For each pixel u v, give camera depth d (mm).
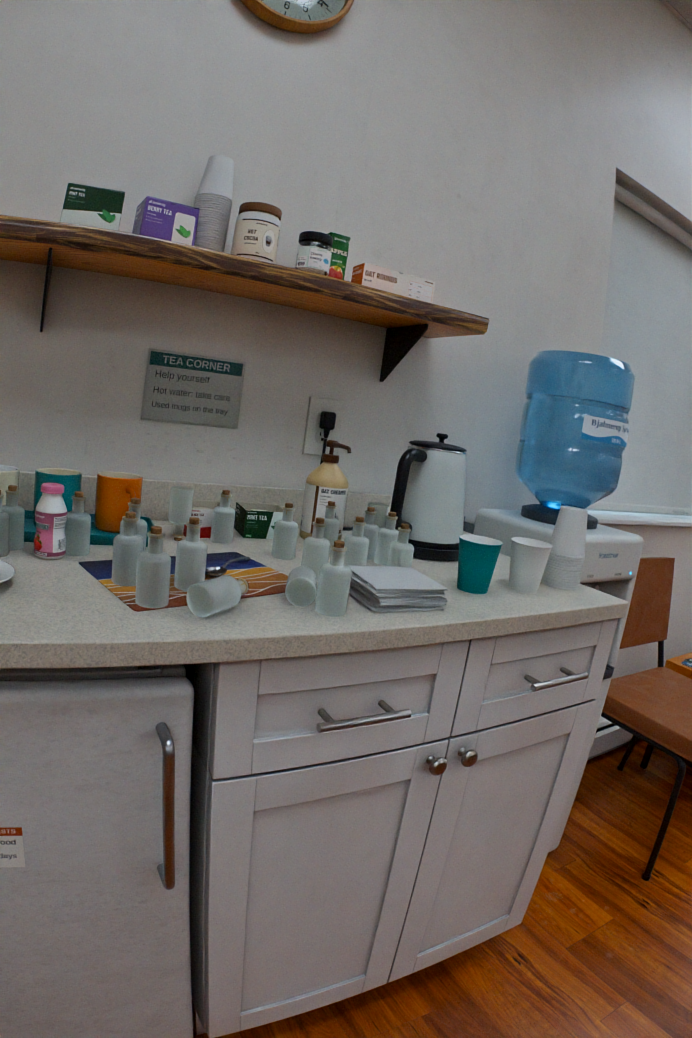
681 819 1614
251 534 1080
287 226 1140
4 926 533
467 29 1250
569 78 1446
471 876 939
